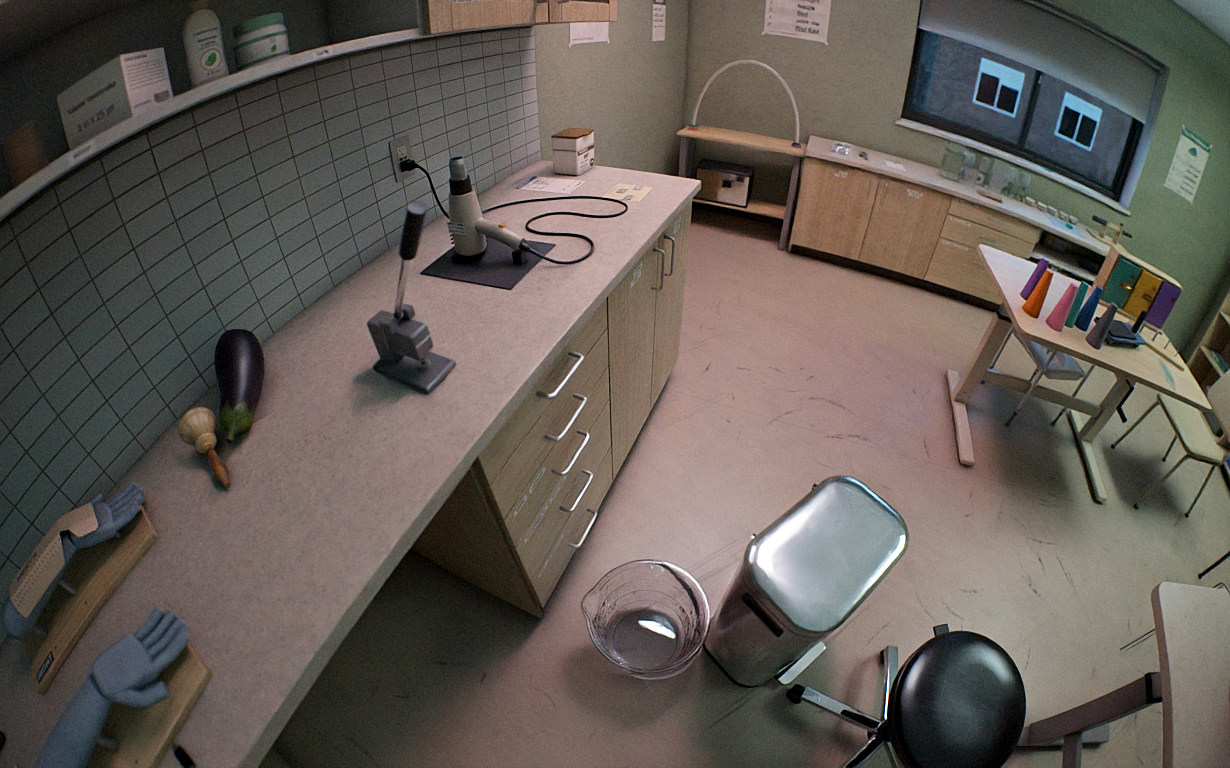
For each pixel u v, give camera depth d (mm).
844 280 2819
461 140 1246
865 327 2430
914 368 2170
